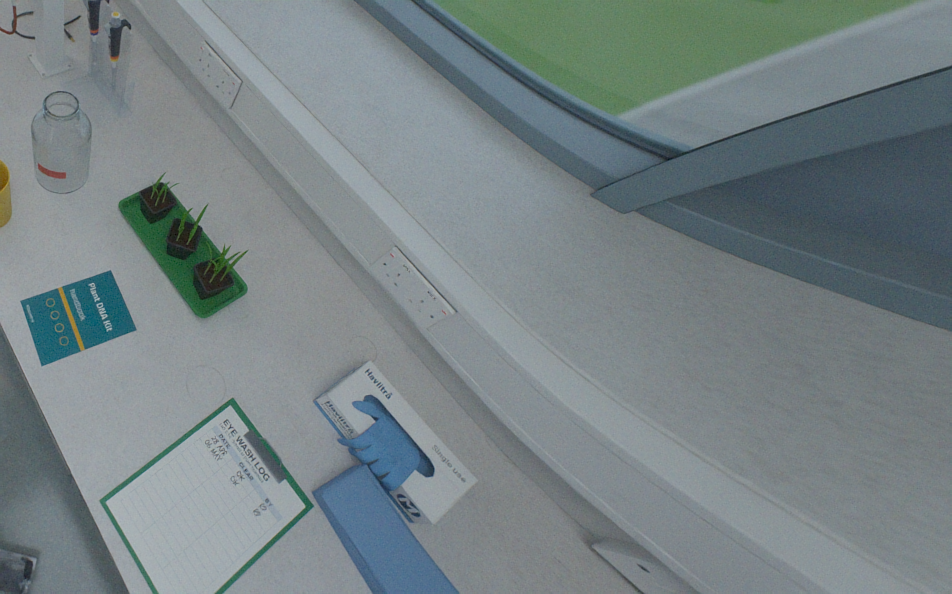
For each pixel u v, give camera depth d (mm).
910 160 919
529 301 895
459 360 939
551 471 965
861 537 782
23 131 1328
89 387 1010
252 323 1110
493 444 1027
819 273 945
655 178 960
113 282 1125
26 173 1261
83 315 1080
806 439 830
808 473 808
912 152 916
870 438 842
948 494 820
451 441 1021
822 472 812
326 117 1080
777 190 973
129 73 1473
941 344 919
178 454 958
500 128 1108
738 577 804
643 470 794
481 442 1026
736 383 858
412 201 985
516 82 1134
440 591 855
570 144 1047
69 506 1685
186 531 896
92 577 1593
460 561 924
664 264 956
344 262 1188
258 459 966
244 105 1179
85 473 933
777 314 923
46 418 974
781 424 836
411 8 1245
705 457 801
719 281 946
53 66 1439
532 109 1093
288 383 1050
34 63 1447
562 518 981
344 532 889
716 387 851
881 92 843
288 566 888
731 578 810
